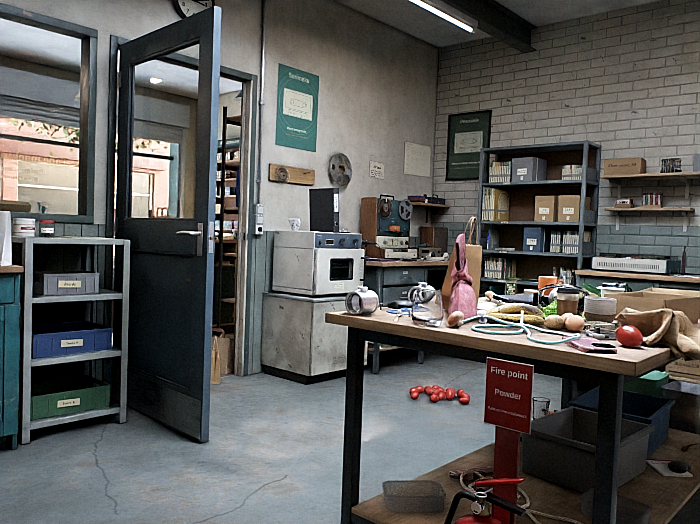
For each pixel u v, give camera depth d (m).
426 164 5.910
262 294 4.469
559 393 4.228
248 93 4.297
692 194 4.484
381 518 1.802
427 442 3.110
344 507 1.888
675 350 1.452
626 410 2.773
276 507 2.310
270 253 4.519
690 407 2.825
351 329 1.865
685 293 2.679
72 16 3.366
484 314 1.701
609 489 1.350
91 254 3.491
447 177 5.890
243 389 4.013
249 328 4.394
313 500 2.383
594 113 4.963
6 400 2.735
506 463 1.437
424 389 4.088
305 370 4.172
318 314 4.157
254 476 2.594
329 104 4.888
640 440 2.200
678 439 2.651
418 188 5.842
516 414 1.417
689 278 3.936
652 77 4.664
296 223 4.405
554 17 5.038
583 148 4.717
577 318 1.656
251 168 4.327
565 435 2.425
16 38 6.175
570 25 5.091
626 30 4.792
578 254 4.745
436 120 5.990
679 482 2.166
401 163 5.625
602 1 4.669
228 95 8.240
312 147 4.769
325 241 4.255
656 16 4.643
